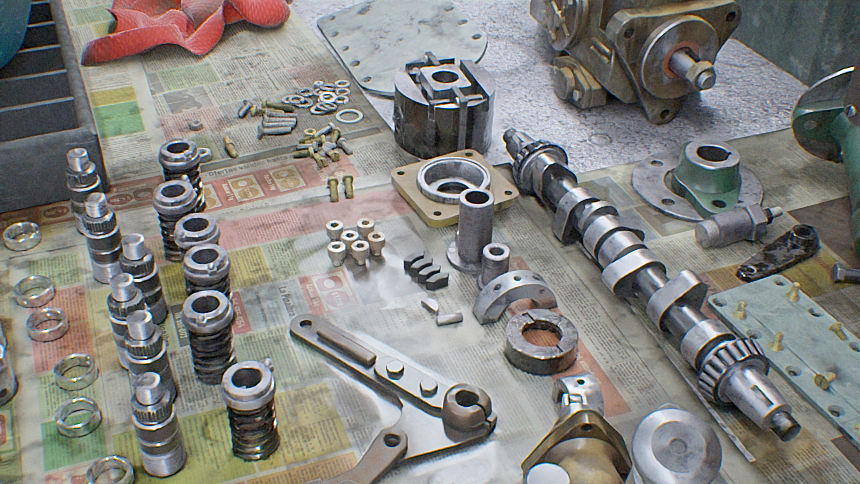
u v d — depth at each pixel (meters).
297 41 1.010
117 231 0.682
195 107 0.900
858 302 0.692
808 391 0.617
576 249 0.737
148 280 0.641
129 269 0.634
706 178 0.773
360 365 0.629
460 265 0.714
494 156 0.842
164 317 0.668
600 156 0.844
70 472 0.564
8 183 0.752
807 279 0.712
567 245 0.741
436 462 0.573
